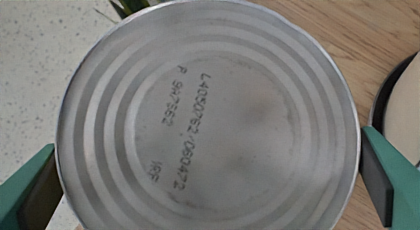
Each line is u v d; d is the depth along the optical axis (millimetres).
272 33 155
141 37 149
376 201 136
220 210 137
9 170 1507
